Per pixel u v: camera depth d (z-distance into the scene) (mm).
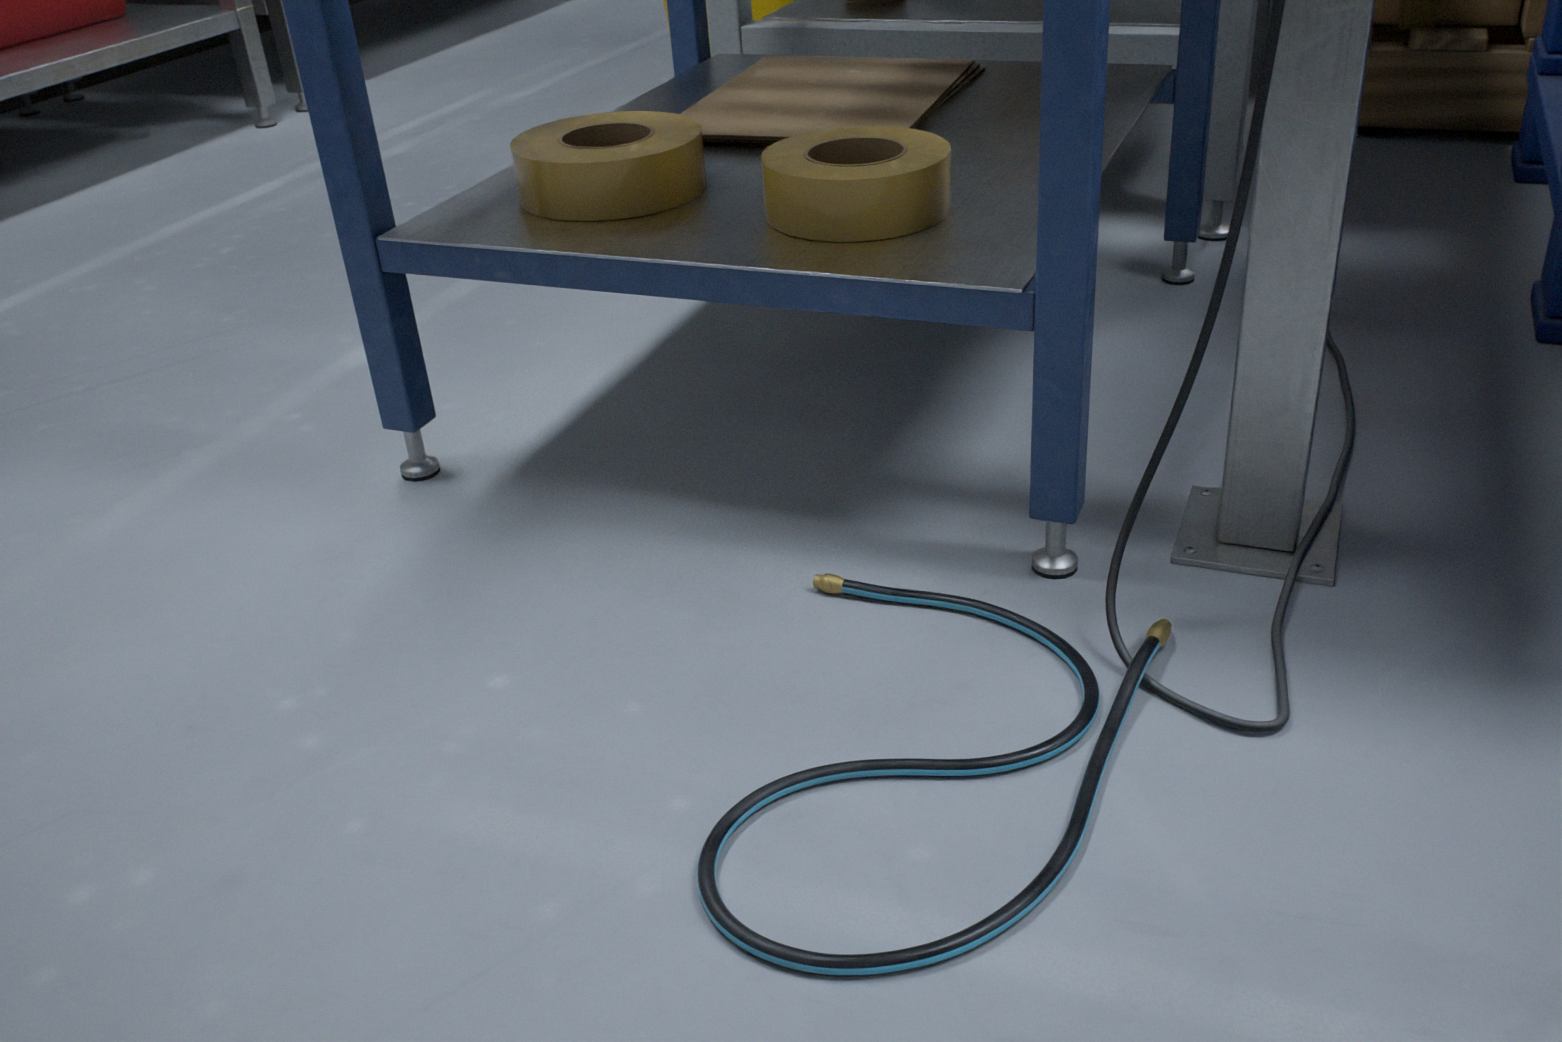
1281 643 974
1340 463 1185
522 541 1167
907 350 1463
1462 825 819
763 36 1775
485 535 1179
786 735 927
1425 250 1626
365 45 3069
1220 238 1691
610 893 812
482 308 1640
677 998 742
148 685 1018
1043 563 1072
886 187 1045
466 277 1136
